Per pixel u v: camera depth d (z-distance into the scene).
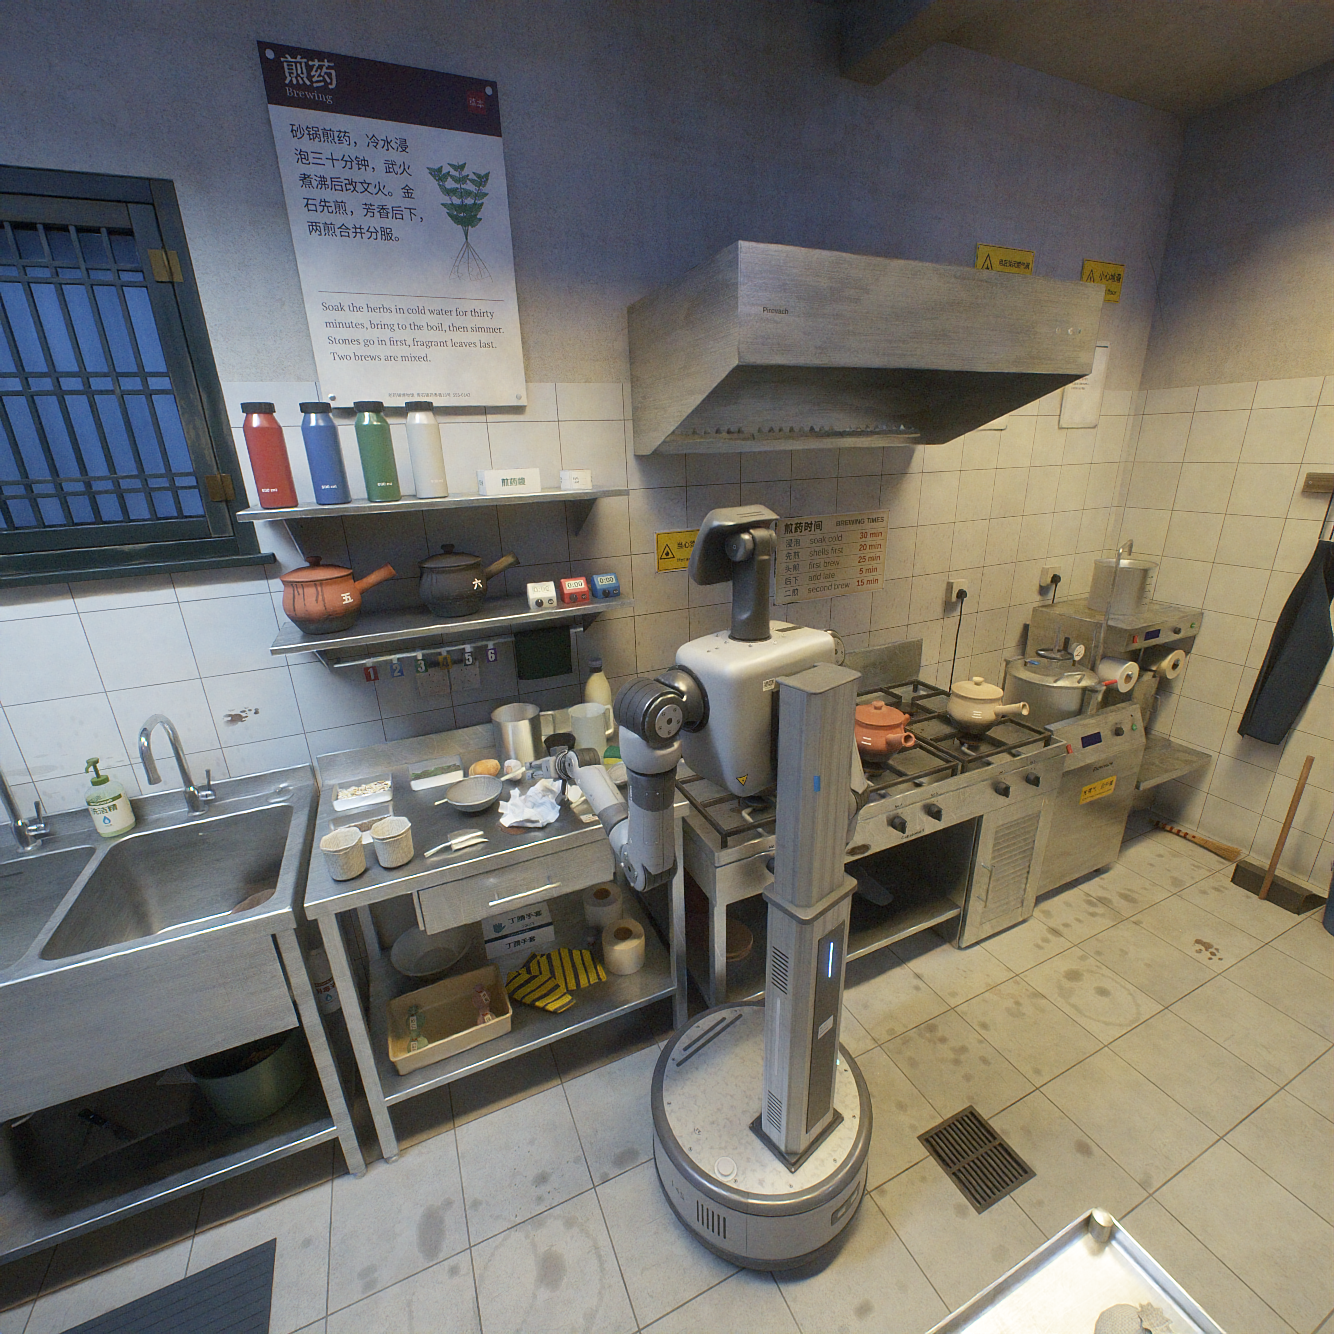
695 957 1.981
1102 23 1.836
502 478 1.547
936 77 1.934
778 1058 1.267
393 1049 1.594
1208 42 1.930
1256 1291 1.282
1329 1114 1.615
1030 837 2.164
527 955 1.958
